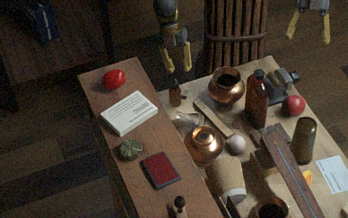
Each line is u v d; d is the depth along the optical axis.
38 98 3.276
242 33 2.648
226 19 2.567
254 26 2.601
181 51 3.455
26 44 3.262
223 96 1.989
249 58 2.762
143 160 1.672
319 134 1.956
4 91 3.317
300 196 1.712
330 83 3.265
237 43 2.668
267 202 1.719
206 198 1.602
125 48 3.487
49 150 3.059
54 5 3.450
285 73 2.021
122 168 1.671
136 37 3.539
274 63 2.156
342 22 3.553
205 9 2.647
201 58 2.973
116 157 1.695
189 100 2.064
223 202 1.774
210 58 2.748
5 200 2.887
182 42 1.958
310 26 3.542
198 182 1.634
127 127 1.733
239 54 2.743
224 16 2.584
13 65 3.169
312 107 3.167
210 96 2.072
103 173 2.961
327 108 3.159
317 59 3.377
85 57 3.185
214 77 2.007
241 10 2.533
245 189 1.775
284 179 1.733
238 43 2.669
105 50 3.212
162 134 1.738
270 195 1.709
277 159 1.760
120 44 3.509
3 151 3.066
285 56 3.401
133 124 1.742
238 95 1.995
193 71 3.173
